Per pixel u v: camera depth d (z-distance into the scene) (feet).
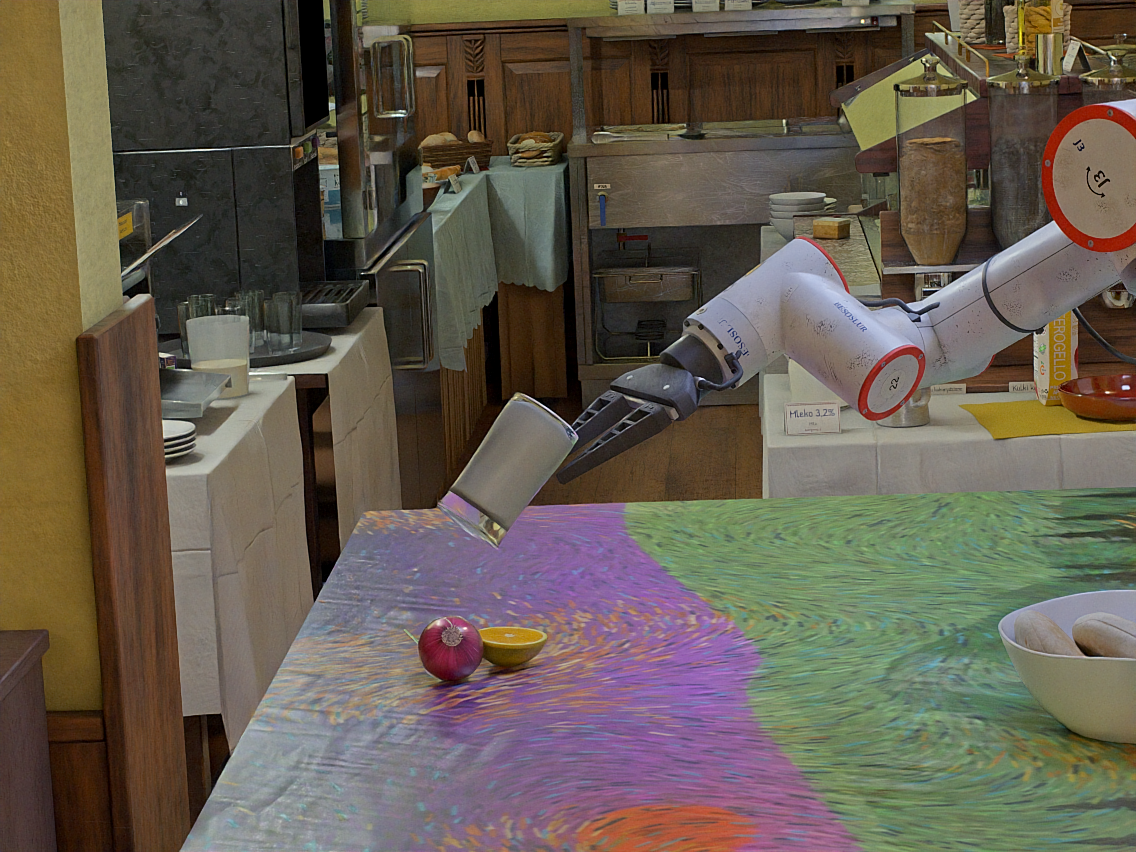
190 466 15.246
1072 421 15.417
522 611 10.419
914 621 10.044
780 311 8.600
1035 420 15.488
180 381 16.997
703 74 31.677
